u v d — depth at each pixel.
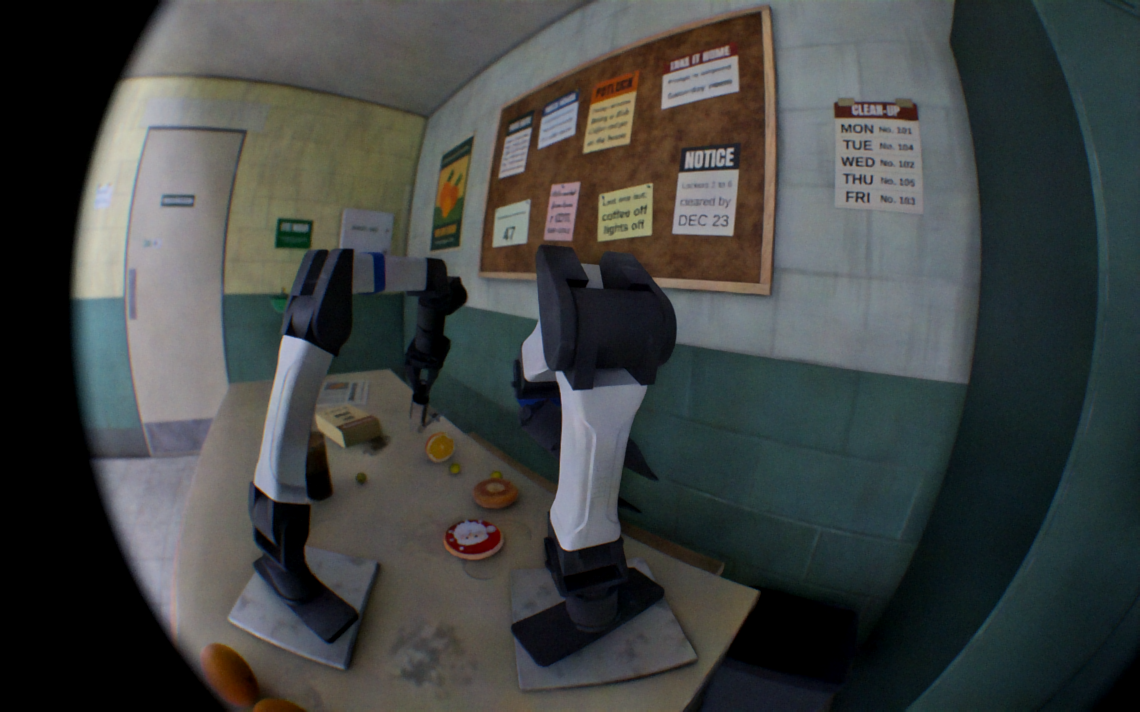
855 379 0.686
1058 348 0.227
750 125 0.782
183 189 0.572
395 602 0.261
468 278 1.541
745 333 0.824
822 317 0.726
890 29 0.570
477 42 1.306
